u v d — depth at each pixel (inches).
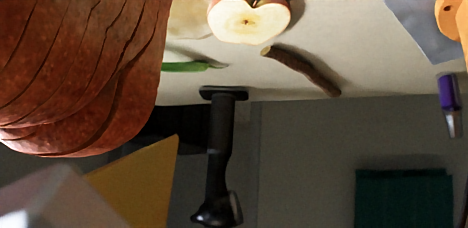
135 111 7.66
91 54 5.71
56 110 5.50
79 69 5.47
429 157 56.44
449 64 13.55
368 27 11.58
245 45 13.65
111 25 6.23
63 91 5.30
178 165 125.72
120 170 2.39
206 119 92.58
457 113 13.51
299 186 62.62
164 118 80.71
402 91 17.01
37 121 5.45
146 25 7.33
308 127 65.88
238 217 15.72
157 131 78.33
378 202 53.77
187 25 12.45
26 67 4.35
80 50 5.41
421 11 9.59
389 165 58.48
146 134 79.22
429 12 9.57
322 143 63.95
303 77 16.30
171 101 21.22
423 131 58.31
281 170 64.74
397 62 13.93
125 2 6.36
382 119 61.66
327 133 64.28
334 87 16.50
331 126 64.47
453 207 49.32
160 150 3.19
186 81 17.88
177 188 122.75
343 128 63.58
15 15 4.13
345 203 58.86
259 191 64.70
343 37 12.42
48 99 5.13
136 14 6.84
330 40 12.73
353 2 10.29
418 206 51.53
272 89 18.15
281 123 67.91
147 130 79.79
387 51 13.10
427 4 9.21
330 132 64.15
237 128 122.99
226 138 17.48
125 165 2.49
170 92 19.67
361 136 61.95
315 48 13.44
